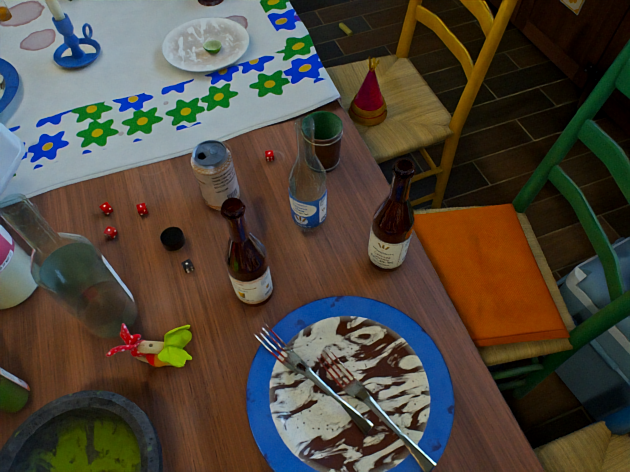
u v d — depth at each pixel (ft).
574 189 3.377
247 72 3.453
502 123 6.579
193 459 2.076
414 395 2.061
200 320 2.427
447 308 2.423
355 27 7.858
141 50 3.639
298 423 2.025
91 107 3.309
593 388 4.250
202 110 3.258
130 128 3.185
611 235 5.550
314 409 2.059
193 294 2.508
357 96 4.501
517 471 2.013
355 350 2.195
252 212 2.785
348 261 2.588
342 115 3.198
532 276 3.497
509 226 3.736
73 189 2.919
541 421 4.472
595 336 3.179
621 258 3.791
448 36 4.394
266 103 3.265
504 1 3.517
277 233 2.700
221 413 2.177
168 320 2.432
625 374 3.798
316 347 2.204
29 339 2.399
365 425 2.002
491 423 2.119
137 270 2.597
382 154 4.372
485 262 3.570
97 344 2.374
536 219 5.701
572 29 6.164
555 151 3.417
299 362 2.127
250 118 3.198
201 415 2.175
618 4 5.428
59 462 1.899
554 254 5.435
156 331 2.402
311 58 3.407
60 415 1.870
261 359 2.134
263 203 2.818
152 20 3.846
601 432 3.037
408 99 4.748
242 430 2.134
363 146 3.041
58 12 3.278
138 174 2.969
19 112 3.304
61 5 4.001
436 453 1.904
